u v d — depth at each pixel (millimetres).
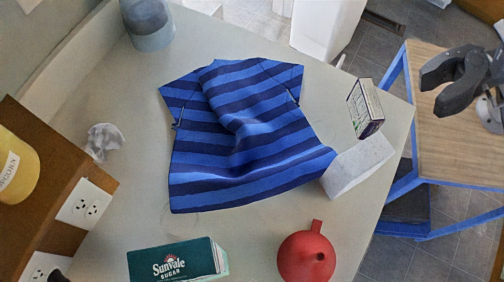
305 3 1425
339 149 529
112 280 435
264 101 557
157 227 472
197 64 602
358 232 470
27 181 338
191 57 609
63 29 501
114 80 587
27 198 350
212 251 294
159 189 497
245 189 467
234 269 448
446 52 448
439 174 574
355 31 1855
